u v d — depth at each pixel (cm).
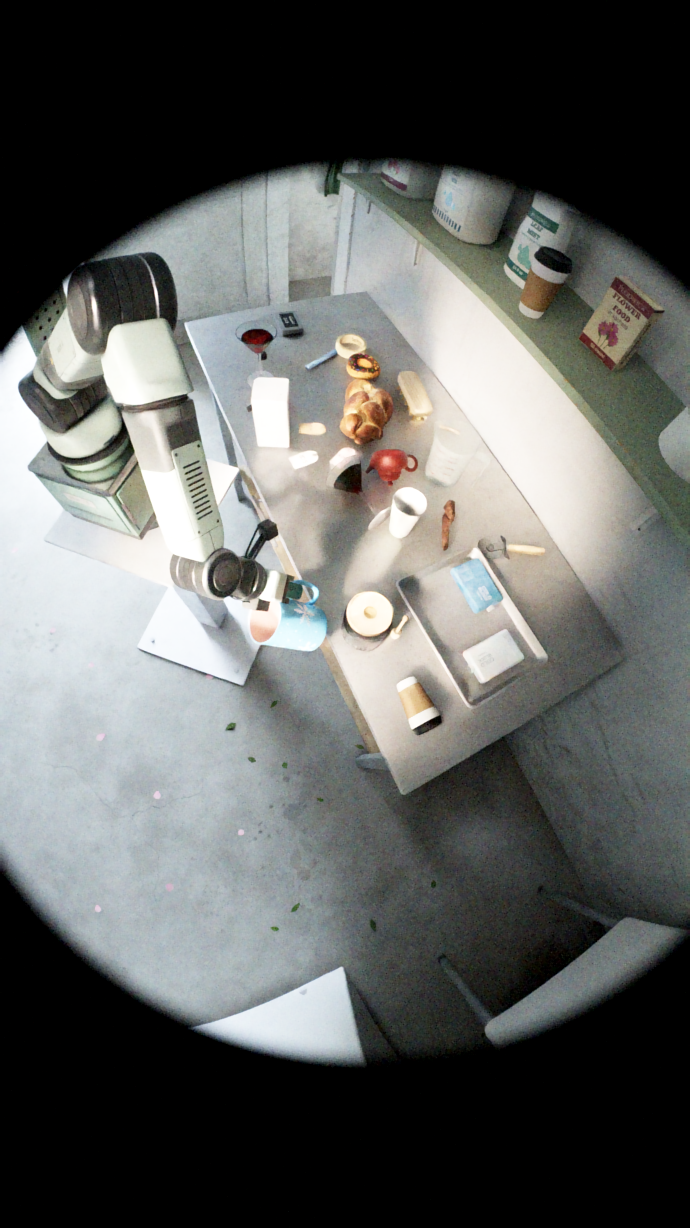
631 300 51.7
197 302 211.9
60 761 142.8
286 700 165.8
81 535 89.9
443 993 133.9
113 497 71.1
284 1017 108.1
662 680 88.7
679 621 79.5
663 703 90.5
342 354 116.6
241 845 143.8
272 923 135.5
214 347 111.4
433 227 71.4
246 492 198.8
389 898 144.7
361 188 76.5
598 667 92.3
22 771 138.5
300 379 111.0
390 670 84.4
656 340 61.1
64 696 151.7
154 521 91.1
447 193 65.3
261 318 119.1
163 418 38.3
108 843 135.8
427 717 75.6
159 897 132.4
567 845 156.5
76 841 133.8
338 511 96.7
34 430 194.0
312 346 117.1
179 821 143.2
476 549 95.8
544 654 89.0
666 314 56.9
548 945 145.0
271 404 88.0
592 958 95.9
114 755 147.5
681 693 84.8
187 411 40.3
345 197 116.6
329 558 91.7
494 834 158.8
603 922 113.0
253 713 161.9
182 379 38.5
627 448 54.0
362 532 95.6
